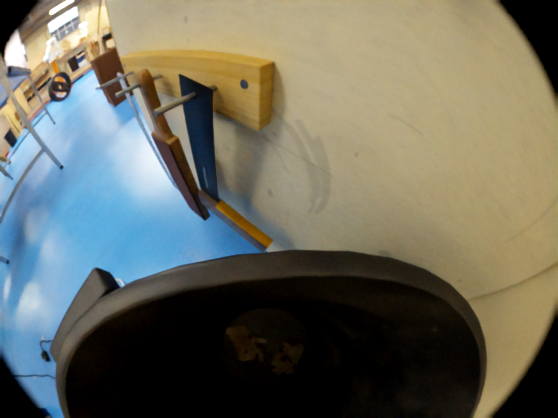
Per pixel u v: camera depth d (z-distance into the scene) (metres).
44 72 1.633
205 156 0.198
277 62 0.109
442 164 0.087
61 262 0.409
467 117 0.055
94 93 1.169
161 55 0.135
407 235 0.153
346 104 0.107
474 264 0.105
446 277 0.145
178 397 0.142
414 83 0.067
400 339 0.117
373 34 0.061
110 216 0.532
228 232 0.537
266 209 0.308
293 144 0.166
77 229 0.488
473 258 0.103
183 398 0.149
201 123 0.152
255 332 0.400
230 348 0.374
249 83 0.118
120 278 0.433
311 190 0.200
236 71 0.114
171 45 0.138
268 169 0.220
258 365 0.355
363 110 0.102
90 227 0.501
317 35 0.079
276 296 0.162
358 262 0.072
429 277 0.068
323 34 0.077
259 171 0.235
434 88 0.061
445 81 0.053
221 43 0.115
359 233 0.202
